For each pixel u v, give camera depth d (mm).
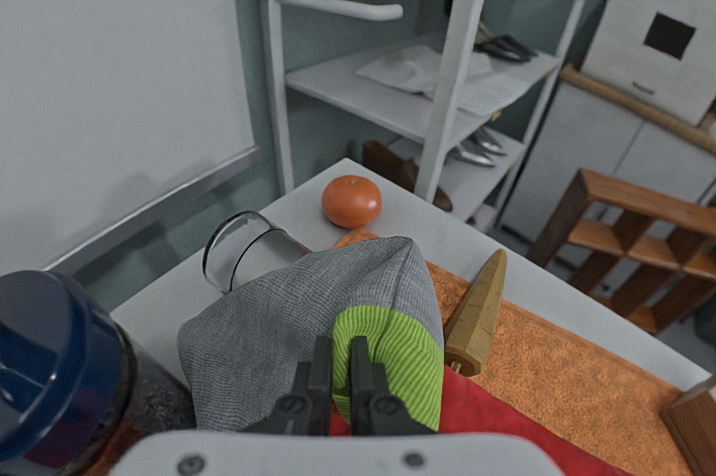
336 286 168
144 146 331
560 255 1221
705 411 142
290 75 508
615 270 1084
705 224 596
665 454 156
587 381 196
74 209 292
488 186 836
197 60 330
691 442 149
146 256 493
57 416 60
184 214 522
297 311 163
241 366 161
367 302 140
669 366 206
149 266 507
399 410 98
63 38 210
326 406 104
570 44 1162
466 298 219
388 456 61
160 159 357
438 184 822
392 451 62
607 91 809
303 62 561
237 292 179
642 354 214
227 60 361
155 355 190
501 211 1479
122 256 454
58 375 64
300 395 100
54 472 61
